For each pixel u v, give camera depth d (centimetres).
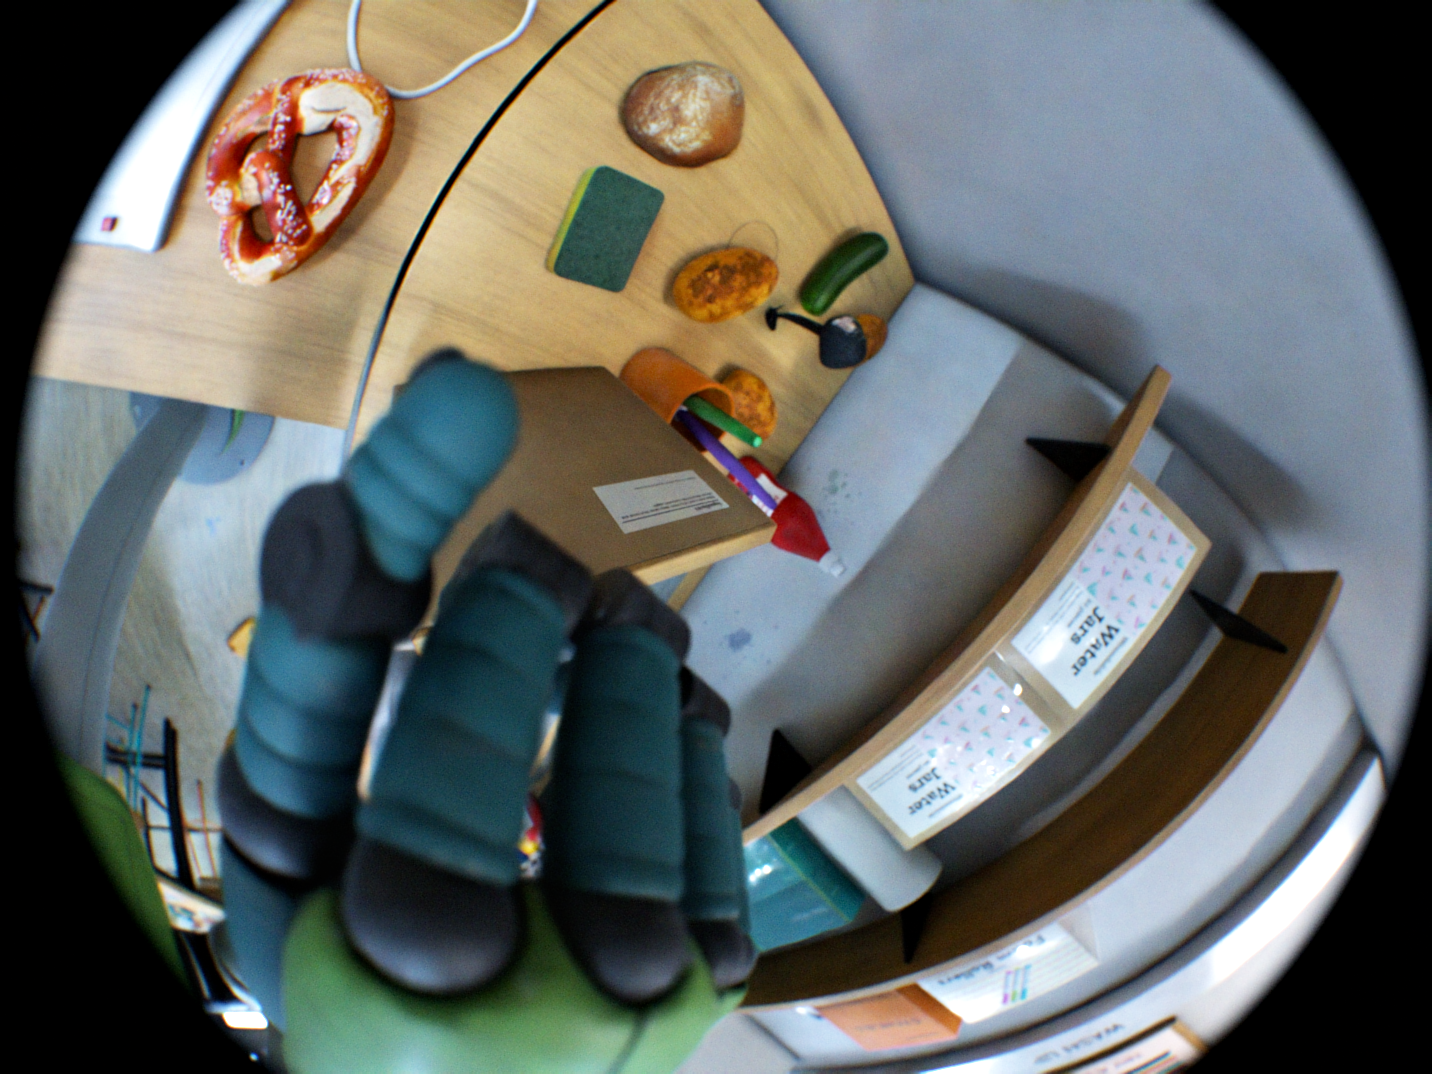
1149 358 28.0
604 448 25.2
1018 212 27.4
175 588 46.6
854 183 37.1
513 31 10.6
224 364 12.0
